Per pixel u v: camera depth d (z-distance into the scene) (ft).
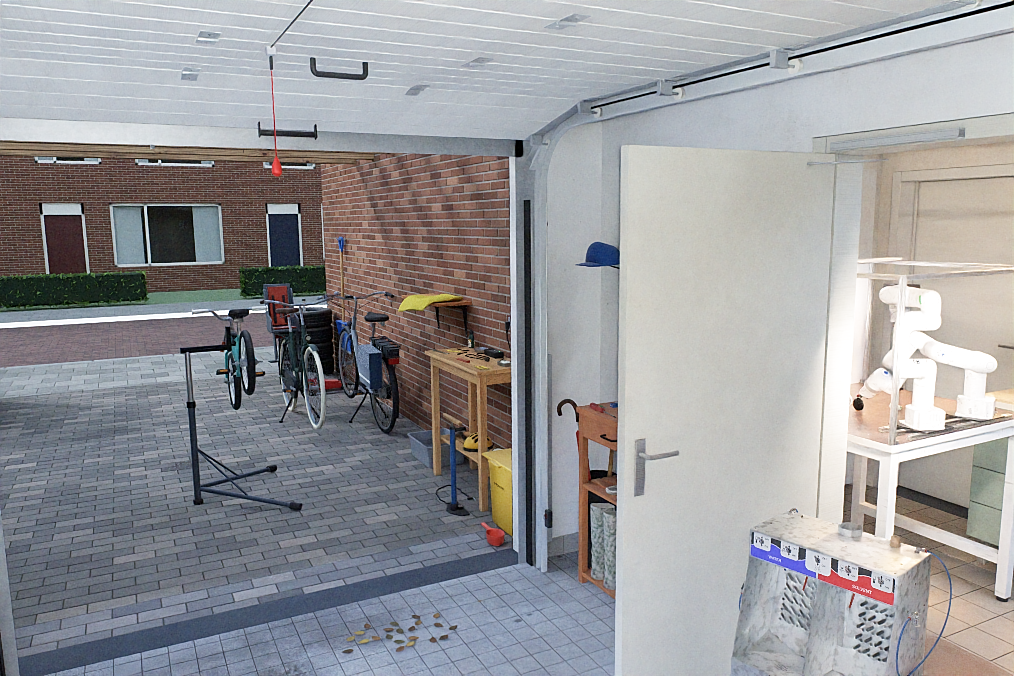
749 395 8.650
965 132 7.437
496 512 14.871
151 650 10.699
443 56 7.434
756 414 8.738
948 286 15.558
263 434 21.714
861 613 7.873
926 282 15.977
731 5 5.772
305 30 6.383
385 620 11.441
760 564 8.102
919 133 7.756
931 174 15.155
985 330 14.958
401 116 10.189
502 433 17.316
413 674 10.065
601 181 13.038
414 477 17.864
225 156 24.105
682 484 8.371
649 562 8.303
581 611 11.655
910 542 14.001
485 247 17.366
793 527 7.888
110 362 33.356
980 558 13.131
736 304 8.384
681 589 8.567
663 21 6.216
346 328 24.343
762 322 8.594
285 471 18.414
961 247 15.256
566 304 13.044
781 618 8.279
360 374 21.221
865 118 8.406
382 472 18.246
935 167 15.070
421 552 13.814
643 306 7.818
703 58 7.653
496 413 17.520
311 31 6.418
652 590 8.375
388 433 21.627
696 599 8.691
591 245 12.373
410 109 9.962
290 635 11.052
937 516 15.206
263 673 10.122
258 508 16.020
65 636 11.089
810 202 8.687
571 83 9.003
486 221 17.210
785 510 9.162
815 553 7.361
